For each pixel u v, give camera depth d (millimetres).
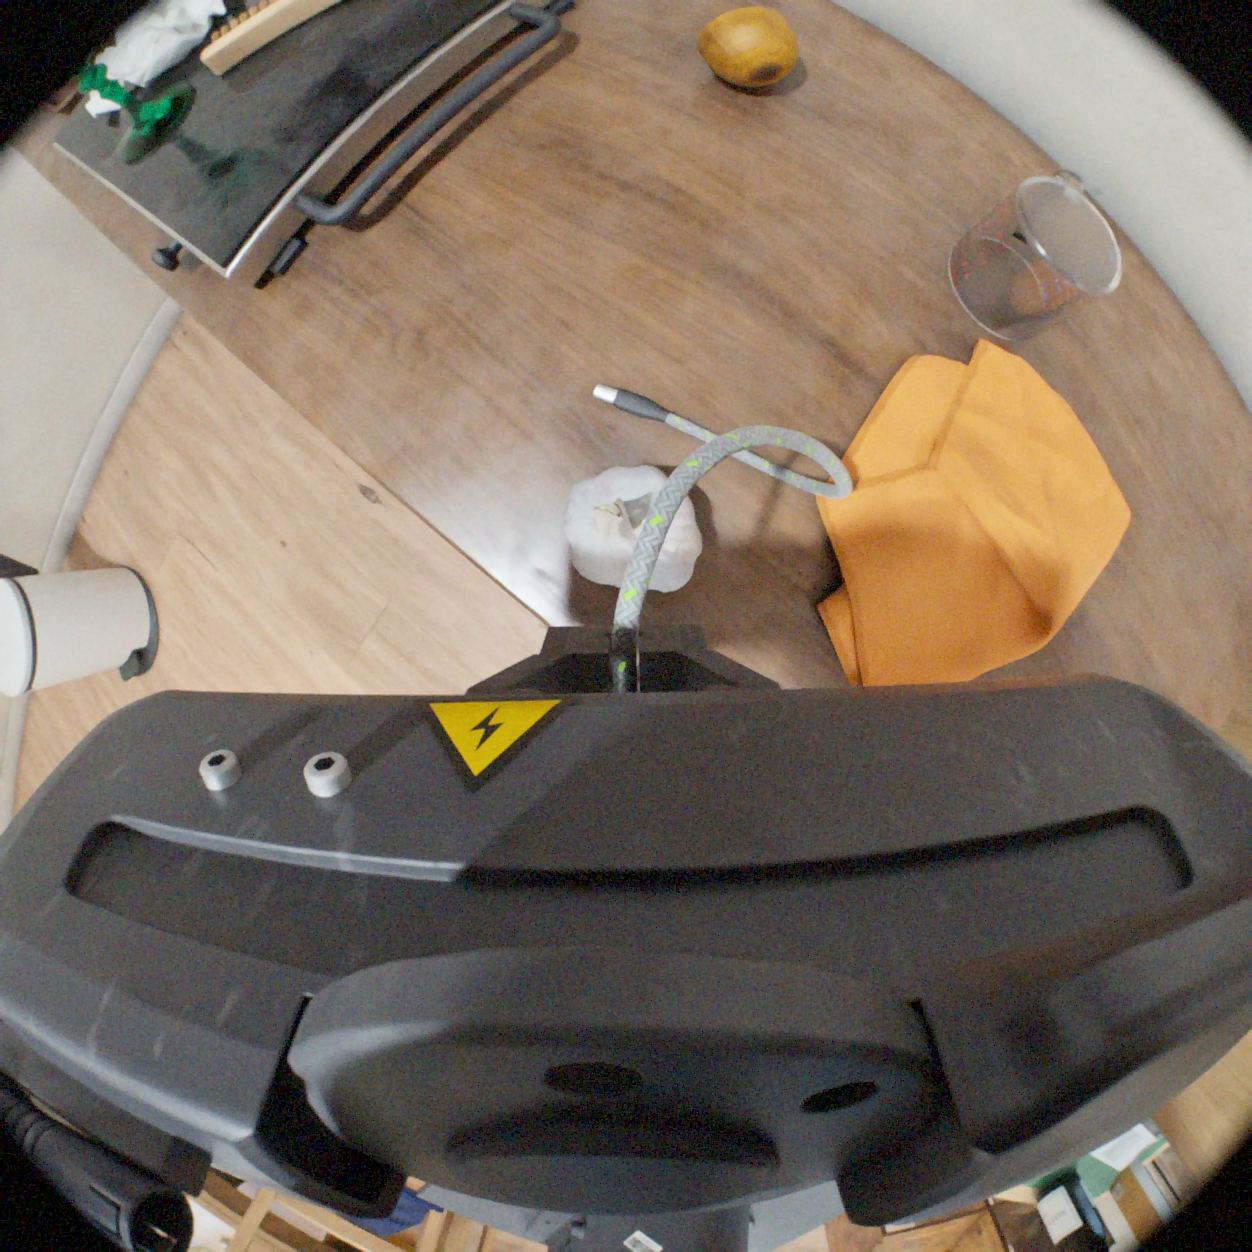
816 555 276
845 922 52
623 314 263
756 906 55
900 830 60
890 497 264
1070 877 51
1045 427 239
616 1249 264
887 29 226
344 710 85
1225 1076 202
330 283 265
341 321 269
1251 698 417
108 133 207
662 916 54
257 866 58
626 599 127
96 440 1072
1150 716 72
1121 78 135
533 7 205
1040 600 250
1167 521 259
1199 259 200
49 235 560
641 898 57
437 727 81
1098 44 125
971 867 56
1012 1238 777
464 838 61
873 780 68
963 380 247
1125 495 259
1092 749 68
